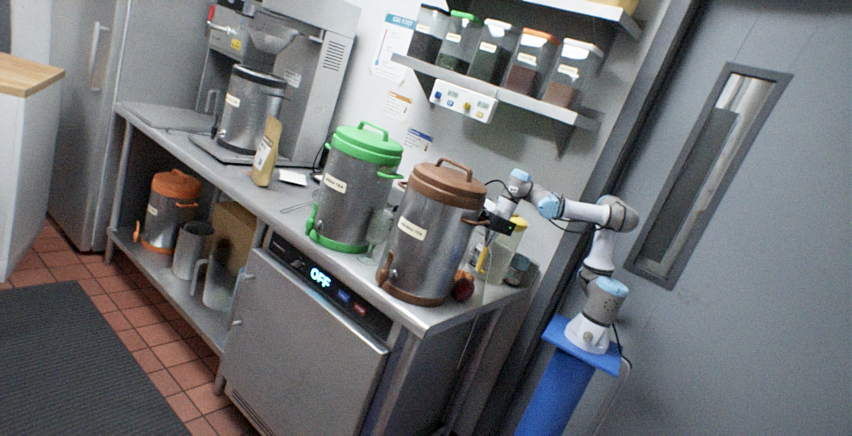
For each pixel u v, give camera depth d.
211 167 1.963
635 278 1.757
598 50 1.529
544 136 1.832
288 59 2.293
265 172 1.905
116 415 1.801
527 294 1.895
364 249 1.631
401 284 1.393
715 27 1.583
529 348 1.900
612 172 1.692
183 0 2.470
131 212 2.751
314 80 2.199
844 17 1.426
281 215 1.723
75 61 2.577
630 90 1.637
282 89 2.145
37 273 2.421
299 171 2.319
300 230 1.651
